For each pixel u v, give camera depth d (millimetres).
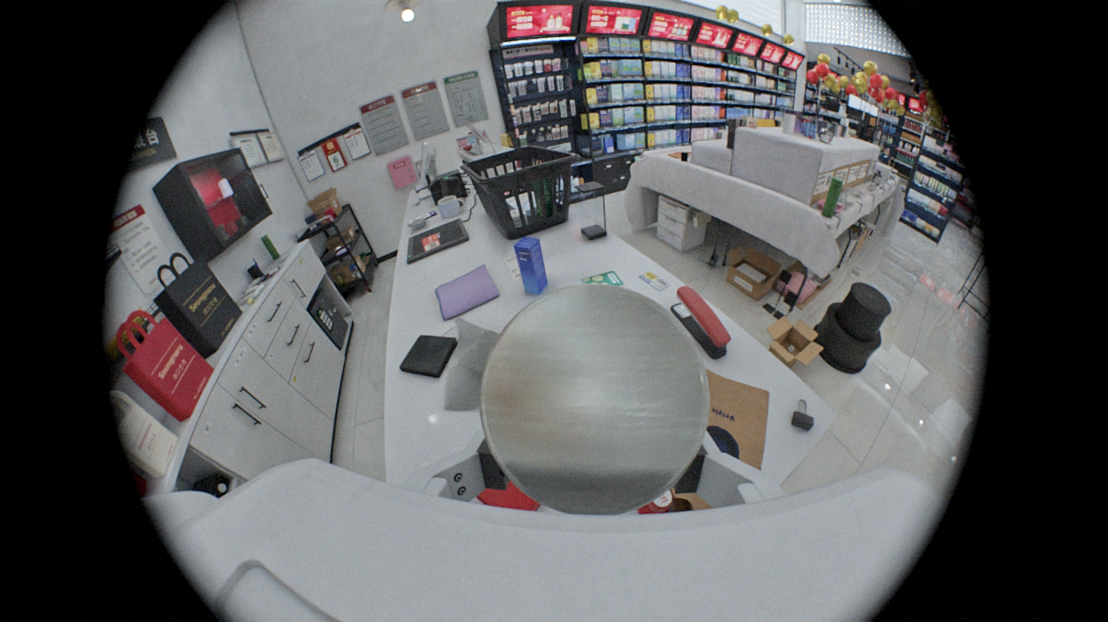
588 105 2681
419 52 2022
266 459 777
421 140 2598
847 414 940
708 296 1791
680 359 78
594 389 82
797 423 299
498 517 53
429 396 469
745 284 1708
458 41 2094
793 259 1930
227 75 975
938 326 988
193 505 70
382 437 1380
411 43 1930
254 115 1433
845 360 1076
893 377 945
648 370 80
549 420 83
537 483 79
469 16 1955
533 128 2980
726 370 403
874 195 1191
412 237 1042
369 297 2597
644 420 77
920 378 845
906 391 849
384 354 1906
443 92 2380
